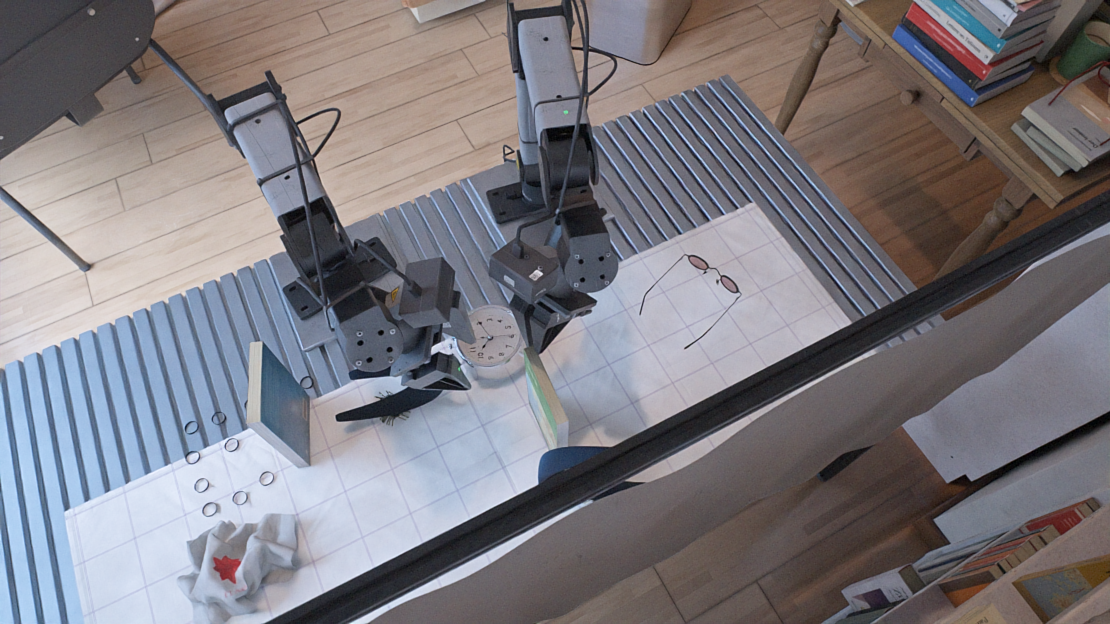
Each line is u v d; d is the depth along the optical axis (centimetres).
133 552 101.2
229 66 249.0
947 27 134.8
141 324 119.1
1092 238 113.9
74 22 165.3
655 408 111.2
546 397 90.3
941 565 143.3
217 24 259.7
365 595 41.0
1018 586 91.9
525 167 115.1
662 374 113.9
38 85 167.9
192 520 103.4
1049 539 110.6
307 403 110.7
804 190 131.5
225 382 113.9
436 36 255.1
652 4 224.6
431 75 245.7
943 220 214.8
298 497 104.9
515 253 77.6
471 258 124.9
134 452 108.4
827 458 94.3
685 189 132.7
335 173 225.3
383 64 248.6
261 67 248.6
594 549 58.8
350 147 230.4
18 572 100.0
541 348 94.2
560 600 81.7
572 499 43.5
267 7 263.8
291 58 250.5
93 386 113.8
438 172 225.1
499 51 251.1
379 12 261.7
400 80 244.7
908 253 209.2
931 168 224.5
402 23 258.7
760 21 257.7
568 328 118.0
